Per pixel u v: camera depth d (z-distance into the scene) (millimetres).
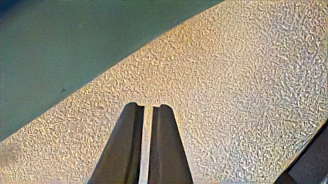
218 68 295
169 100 292
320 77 323
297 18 300
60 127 276
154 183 123
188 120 302
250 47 297
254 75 306
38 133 273
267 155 334
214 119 308
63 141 280
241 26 290
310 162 448
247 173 334
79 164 289
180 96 294
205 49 287
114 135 132
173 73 286
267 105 318
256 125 321
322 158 445
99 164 126
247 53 298
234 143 321
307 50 312
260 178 340
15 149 271
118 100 281
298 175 450
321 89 328
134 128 134
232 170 329
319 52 315
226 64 296
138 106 140
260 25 294
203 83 296
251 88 309
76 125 279
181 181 123
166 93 290
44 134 274
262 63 304
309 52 313
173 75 287
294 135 335
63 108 272
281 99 320
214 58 292
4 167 273
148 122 293
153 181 124
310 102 329
